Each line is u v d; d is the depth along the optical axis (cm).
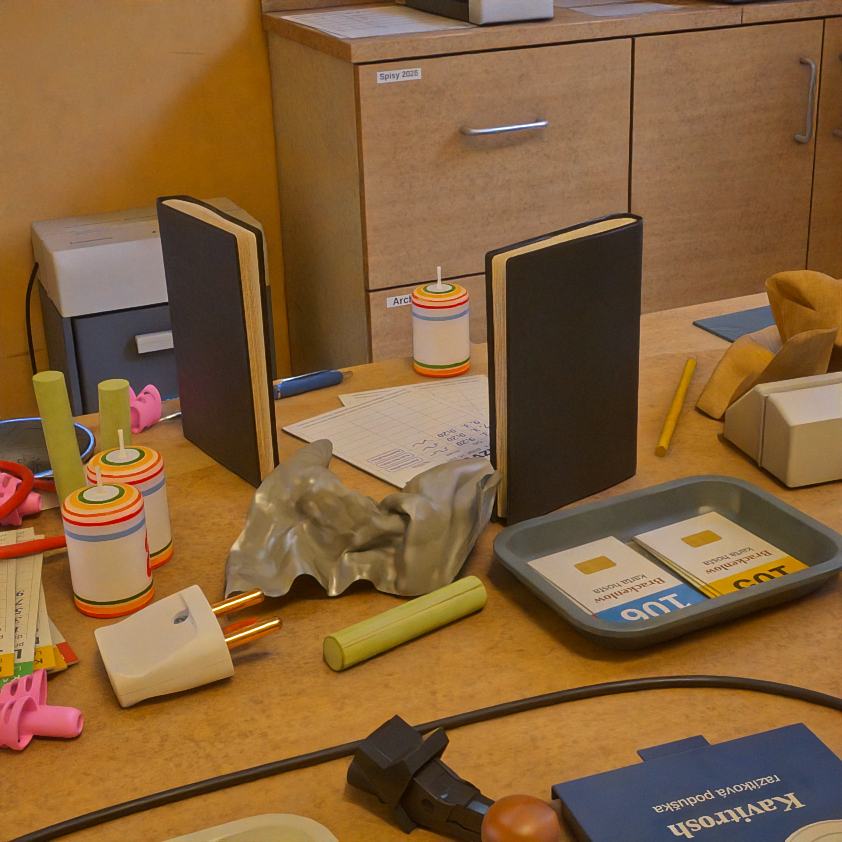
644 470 84.9
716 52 229.5
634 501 76.8
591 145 226.5
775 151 240.8
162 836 55.8
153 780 59.0
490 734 61.2
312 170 234.4
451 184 219.2
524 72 217.5
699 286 244.4
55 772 59.7
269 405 82.8
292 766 59.2
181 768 59.7
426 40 209.3
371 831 55.6
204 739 61.6
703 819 53.6
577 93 222.3
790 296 92.0
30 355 241.0
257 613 71.2
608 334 78.8
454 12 223.6
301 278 251.1
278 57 240.3
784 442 80.9
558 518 74.8
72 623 70.8
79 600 71.4
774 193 243.7
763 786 55.2
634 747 60.0
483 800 54.4
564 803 54.8
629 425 82.4
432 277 223.5
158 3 235.9
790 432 80.2
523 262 73.0
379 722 62.3
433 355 99.1
